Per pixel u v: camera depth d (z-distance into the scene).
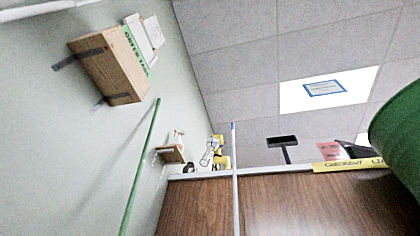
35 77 0.556
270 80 2.408
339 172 1.035
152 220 1.031
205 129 2.576
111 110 0.846
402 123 0.681
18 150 0.489
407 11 1.813
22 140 0.501
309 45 2.088
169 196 1.188
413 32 1.927
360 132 2.868
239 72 2.367
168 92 1.512
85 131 0.697
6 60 0.493
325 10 1.858
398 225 0.793
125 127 0.924
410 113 0.663
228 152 3.432
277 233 0.881
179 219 1.054
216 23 2.012
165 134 1.346
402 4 1.779
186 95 1.966
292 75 2.340
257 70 2.331
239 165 3.664
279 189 1.044
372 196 0.902
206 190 1.155
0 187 0.445
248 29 2.028
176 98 1.667
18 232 0.465
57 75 0.623
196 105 2.300
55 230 0.547
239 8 1.903
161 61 1.467
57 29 0.647
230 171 1.186
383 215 0.833
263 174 1.140
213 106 2.757
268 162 3.537
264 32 2.036
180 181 1.258
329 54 2.136
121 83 0.764
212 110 2.808
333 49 2.097
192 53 2.252
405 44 2.007
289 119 2.809
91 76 0.752
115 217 0.777
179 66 1.882
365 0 1.780
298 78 2.357
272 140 1.360
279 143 1.324
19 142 0.494
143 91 0.842
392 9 1.809
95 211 0.688
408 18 1.850
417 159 0.625
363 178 0.978
